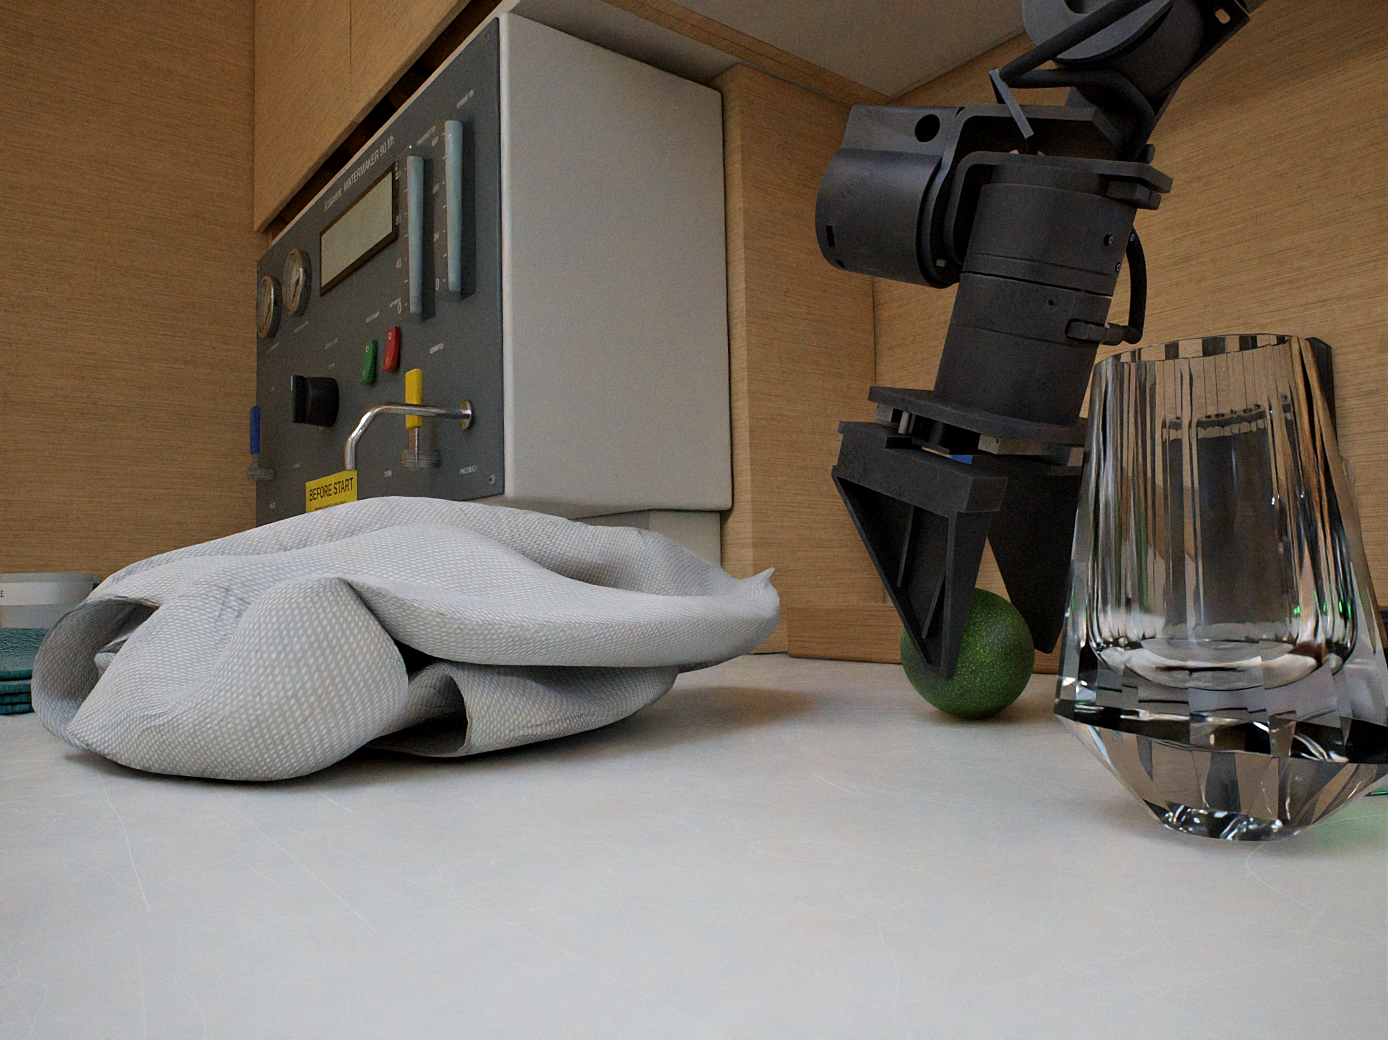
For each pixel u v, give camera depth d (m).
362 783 0.327
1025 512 0.462
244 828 0.268
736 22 0.828
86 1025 0.147
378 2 0.991
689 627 0.386
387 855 0.237
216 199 1.339
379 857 0.236
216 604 0.382
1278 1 0.694
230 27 1.365
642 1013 0.146
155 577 0.406
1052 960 0.163
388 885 0.213
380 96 0.997
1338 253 0.661
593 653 0.360
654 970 0.163
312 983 0.161
